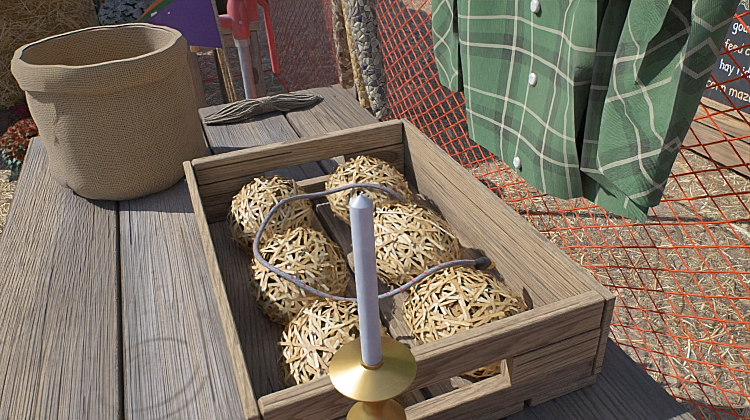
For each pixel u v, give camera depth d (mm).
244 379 414
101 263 718
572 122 437
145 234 769
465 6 536
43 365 574
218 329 606
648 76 362
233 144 1001
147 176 826
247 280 654
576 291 506
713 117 2533
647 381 521
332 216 761
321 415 409
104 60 929
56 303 656
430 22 5009
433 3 599
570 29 418
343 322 483
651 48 348
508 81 531
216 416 511
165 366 565
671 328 1752
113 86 743
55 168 843
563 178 476
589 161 444
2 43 3157
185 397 531
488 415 484
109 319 628
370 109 1189
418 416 454
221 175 733
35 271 710
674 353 1667
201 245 741
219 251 705
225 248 710
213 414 513
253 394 403
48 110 767
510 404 487
